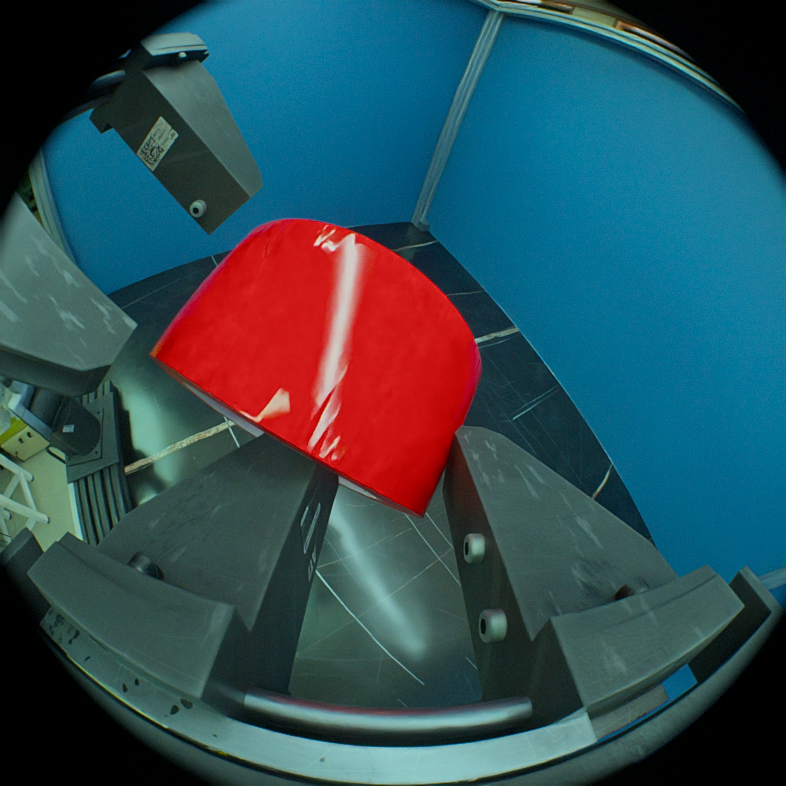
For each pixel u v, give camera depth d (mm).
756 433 274
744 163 144
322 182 609
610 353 527
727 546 326
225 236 587
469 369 90
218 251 609
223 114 64
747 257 222
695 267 317
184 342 58
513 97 431
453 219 756
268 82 327
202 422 422
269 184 541
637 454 525
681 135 217
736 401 308
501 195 599
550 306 616
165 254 518
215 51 207
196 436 408
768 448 250
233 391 53
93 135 183
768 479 248
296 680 270
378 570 386
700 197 253
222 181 71
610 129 320
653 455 490
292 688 261
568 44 250
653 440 484
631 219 384
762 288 215
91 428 293
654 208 337
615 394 543
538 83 366
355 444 61
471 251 751
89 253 365
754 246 202
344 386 61
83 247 343
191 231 519
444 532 437
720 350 320
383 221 814
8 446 577
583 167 410
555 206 503
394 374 68
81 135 160
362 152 583
